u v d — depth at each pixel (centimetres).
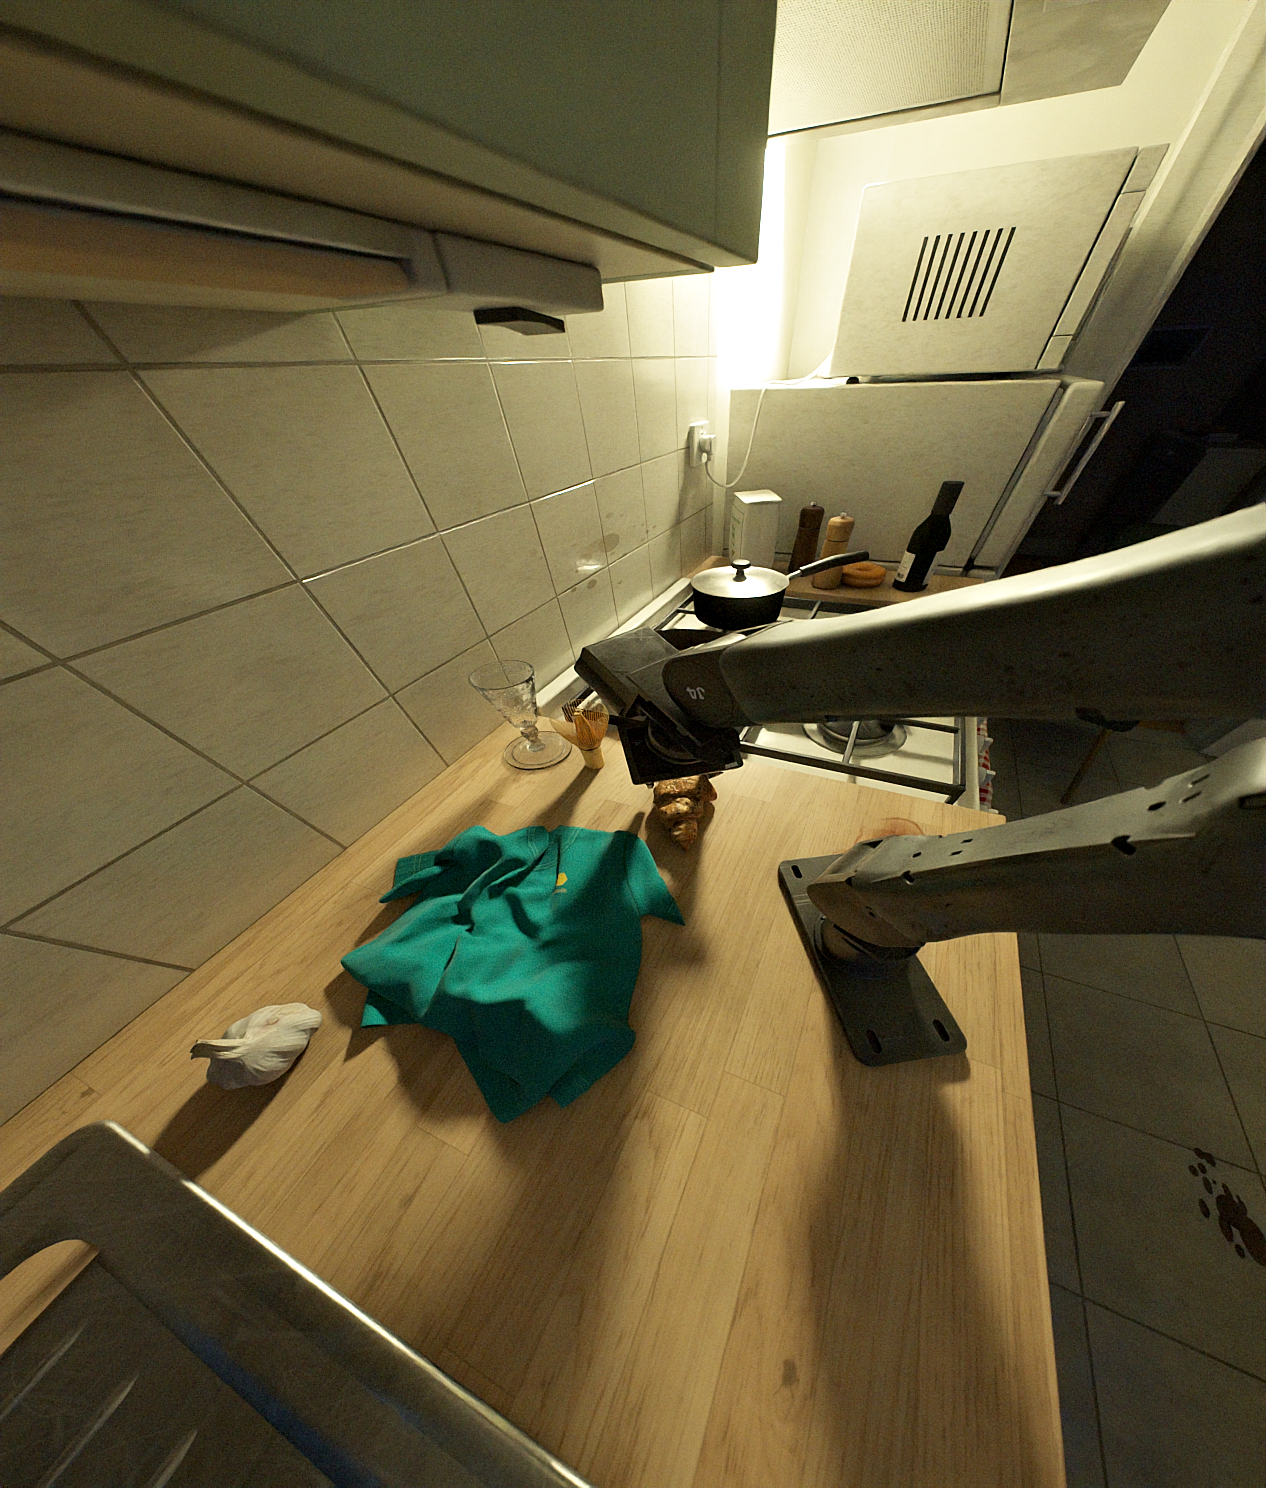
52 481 24.0
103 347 24.1
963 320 74.2
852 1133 29.0
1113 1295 72.2
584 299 20.2
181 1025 35.2
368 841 48.5
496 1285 24.6
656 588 94.1
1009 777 160.6
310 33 6.8
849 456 90.8
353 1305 24.2
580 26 10.5
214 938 38.9
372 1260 25.5
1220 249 212.2
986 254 68.3
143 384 25.7
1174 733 175.8
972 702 14.7
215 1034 34.6
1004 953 37.3
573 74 10.7
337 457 35.3
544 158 10.7
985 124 86.8
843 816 49.0
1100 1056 96.6
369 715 45.1
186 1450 21.3
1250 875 12.0
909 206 67.2
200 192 9.8
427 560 45.1
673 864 45.0
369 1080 32.0
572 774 55.5
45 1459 21.2
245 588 32.9
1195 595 9.5
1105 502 297.7
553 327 20.4
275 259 11.4
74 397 23.8
